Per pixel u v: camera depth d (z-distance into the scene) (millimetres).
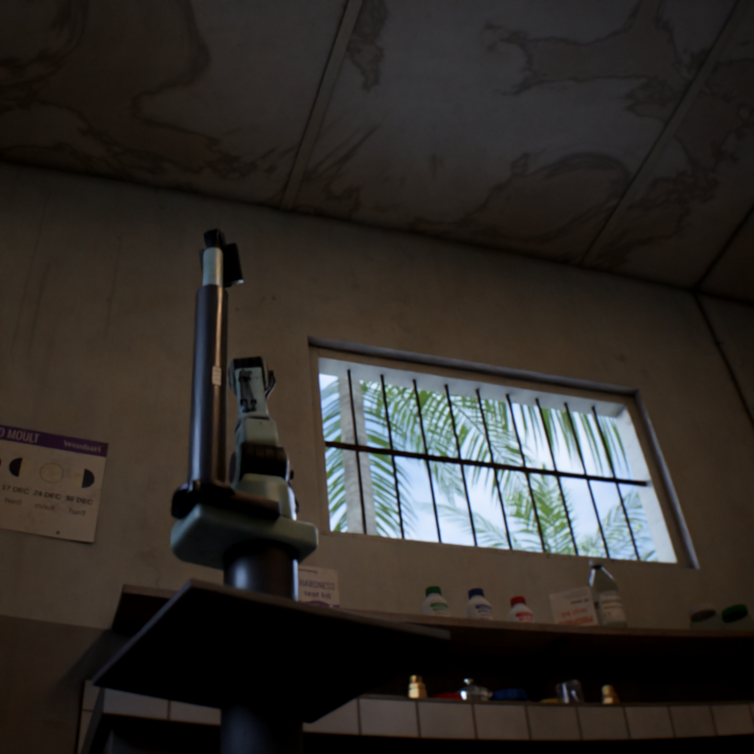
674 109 2724
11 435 2247
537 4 2494
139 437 2326
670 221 3073
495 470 2582
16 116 2860
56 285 2644
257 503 1139
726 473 2661
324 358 2716
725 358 3055
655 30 2521
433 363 2786
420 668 2016
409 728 1303
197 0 2544
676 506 2541
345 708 1309
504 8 2512
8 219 2802
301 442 2420
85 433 2300
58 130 2898
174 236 2902
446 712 1331
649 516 2604
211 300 1376
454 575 2215
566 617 2054
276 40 2633
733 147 2814
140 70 2725
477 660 2038
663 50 2569
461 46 2616
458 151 2903
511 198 3037
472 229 3149
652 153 2849
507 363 2804
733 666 2136
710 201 2993
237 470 1245
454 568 2230
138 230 2887
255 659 1029
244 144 2919
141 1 2551
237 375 1490
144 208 2970
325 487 2381
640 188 2972
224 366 1297
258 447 1262
